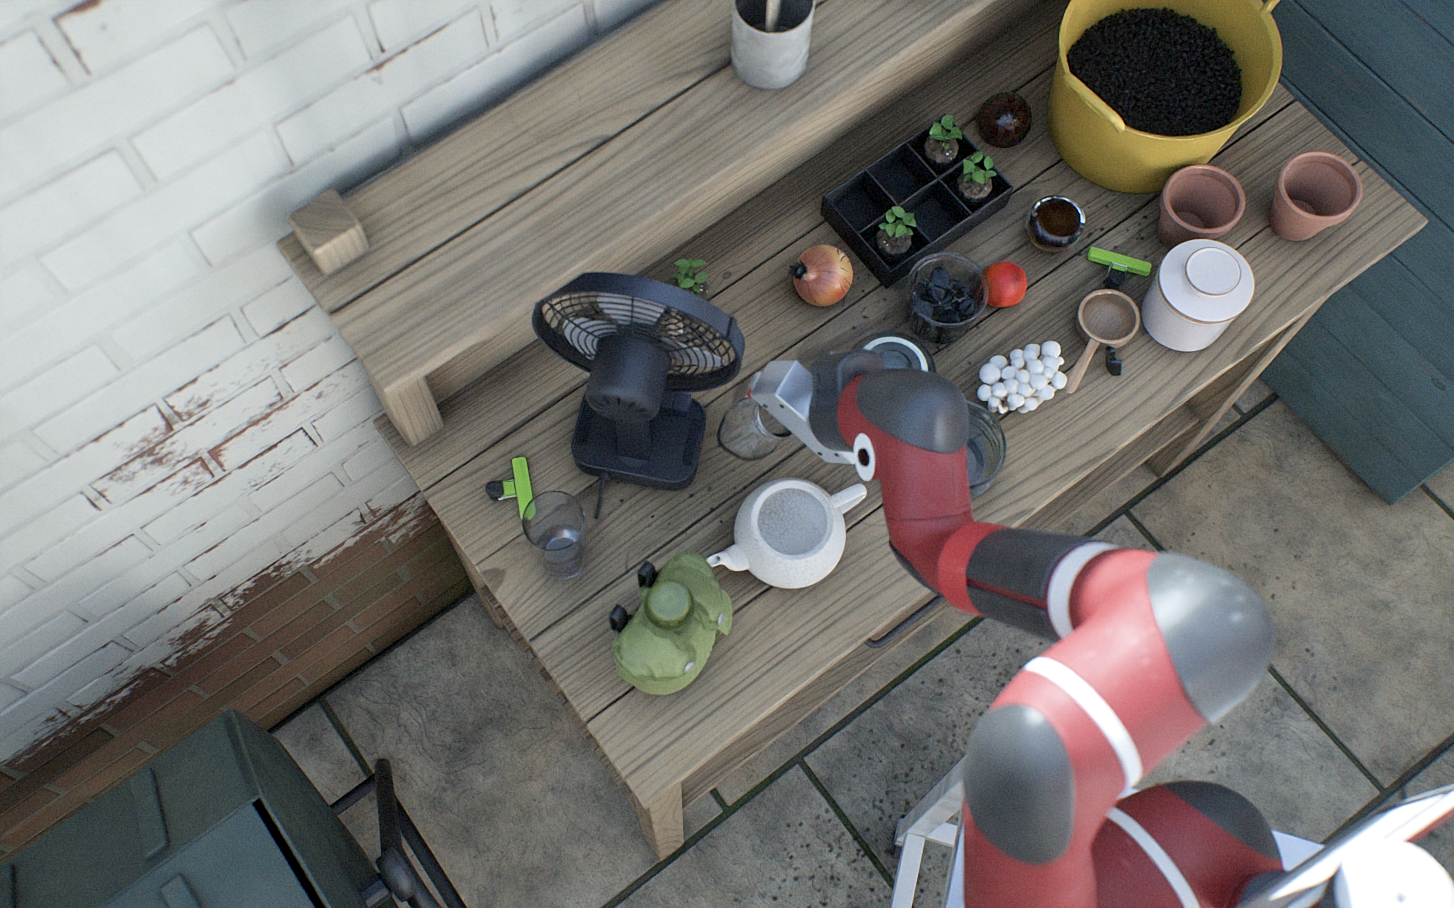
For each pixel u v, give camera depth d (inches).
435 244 54.57
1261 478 106.56
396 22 51.40
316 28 49.39
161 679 82.29
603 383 59.55
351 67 51.82
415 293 53.73
